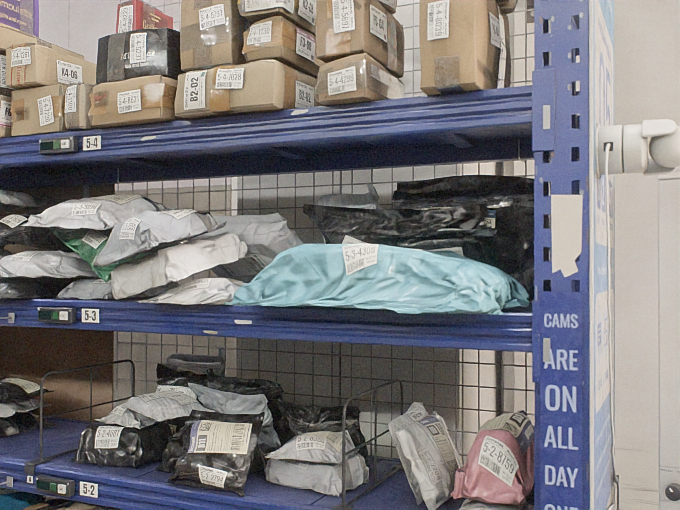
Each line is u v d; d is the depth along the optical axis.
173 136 1.417
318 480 1.374
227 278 1.499
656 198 1.769
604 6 1.265
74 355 2.047
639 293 1.781
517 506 1.211
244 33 1.333
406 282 1.134
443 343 1.183
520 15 1.883
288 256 1.247
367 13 1.236
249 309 1.338
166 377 1.820
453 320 1.178
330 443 1.396
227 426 1.407
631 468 1.782
